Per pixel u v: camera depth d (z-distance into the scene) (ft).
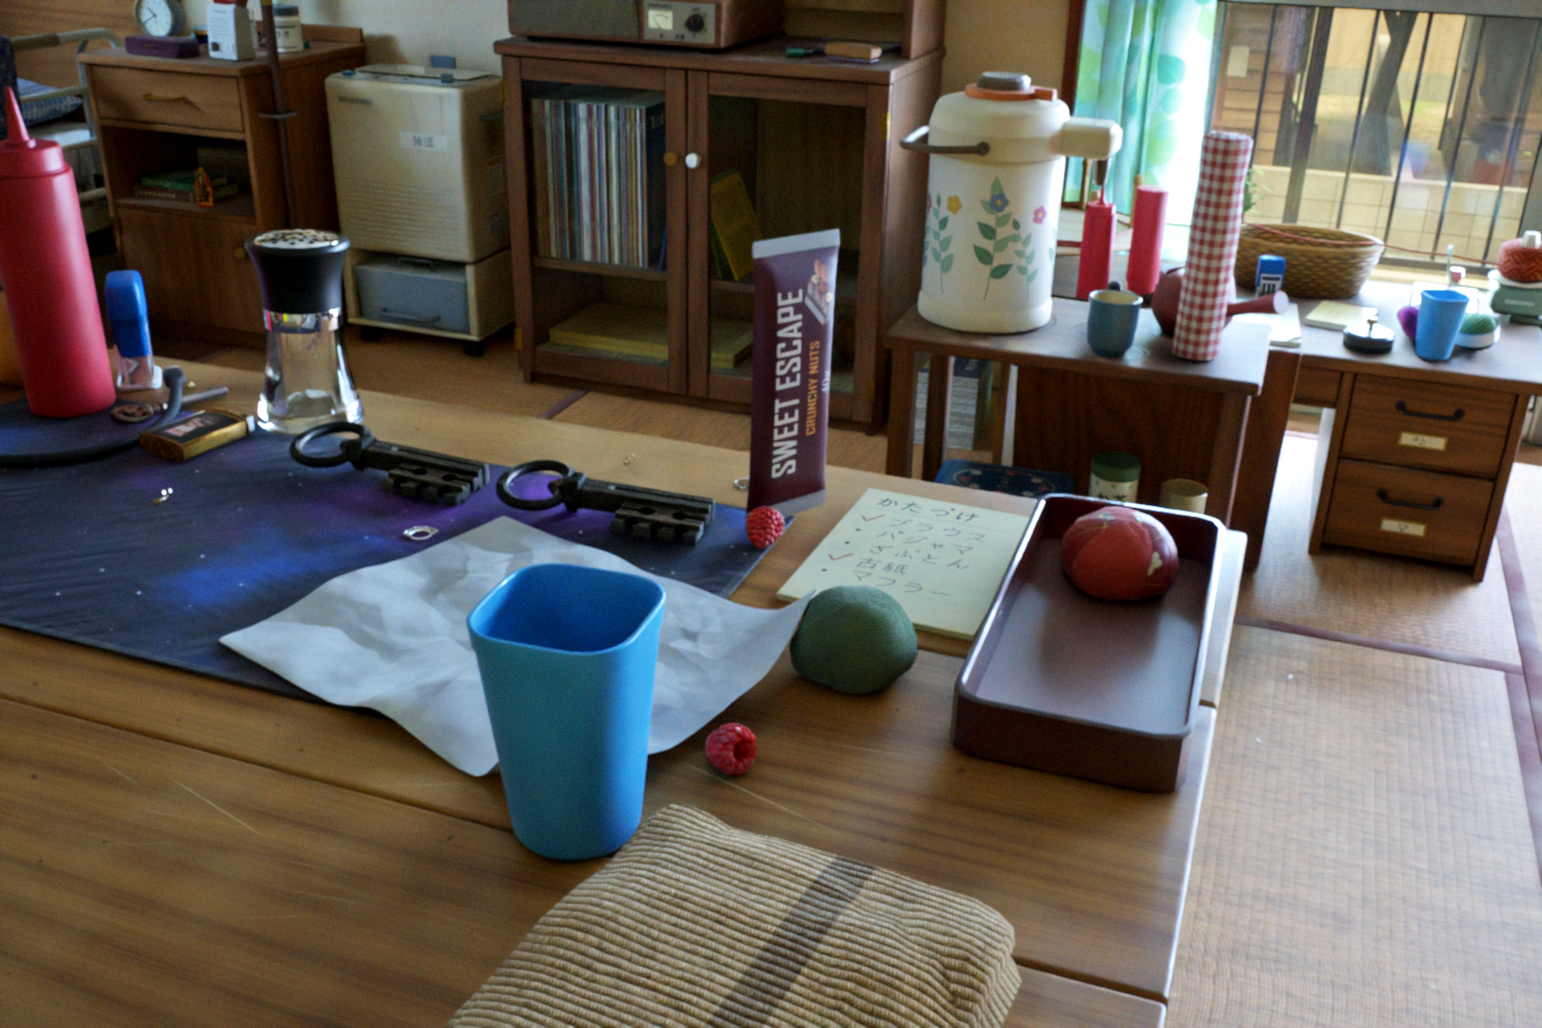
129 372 3.274
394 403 3.249
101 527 2.624
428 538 2.613
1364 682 6.683
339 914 1.712
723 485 2.876
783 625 2.209
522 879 1.777
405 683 2.151
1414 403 7.383
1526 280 7.850
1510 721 6.408
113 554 2.528
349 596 2.359
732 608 2.378
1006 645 2.298
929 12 8.851
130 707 2.106
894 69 8.302
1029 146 6.037
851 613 2.149
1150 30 9.102
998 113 6.003
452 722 2.025
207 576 2.462
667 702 2.071
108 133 10.251
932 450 7.326
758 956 1.482
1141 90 9.290
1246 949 5.041
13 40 9.826
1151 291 7.922
